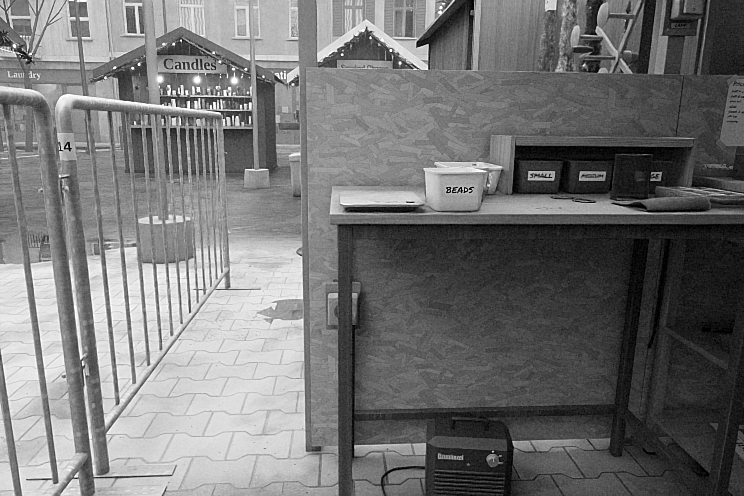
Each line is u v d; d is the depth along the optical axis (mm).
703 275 1679
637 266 1597
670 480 1624
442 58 6417
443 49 6355
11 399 2053
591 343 1705
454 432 1410
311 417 1699
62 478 1373
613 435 1733
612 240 1635
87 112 1530
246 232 5309
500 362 1699
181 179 2445
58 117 1381
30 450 1736
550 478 1626
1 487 1557
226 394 2112
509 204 1199
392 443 1737
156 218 4265
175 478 1606
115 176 1717
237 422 1912
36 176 10595
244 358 2437
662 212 1109
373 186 1529
